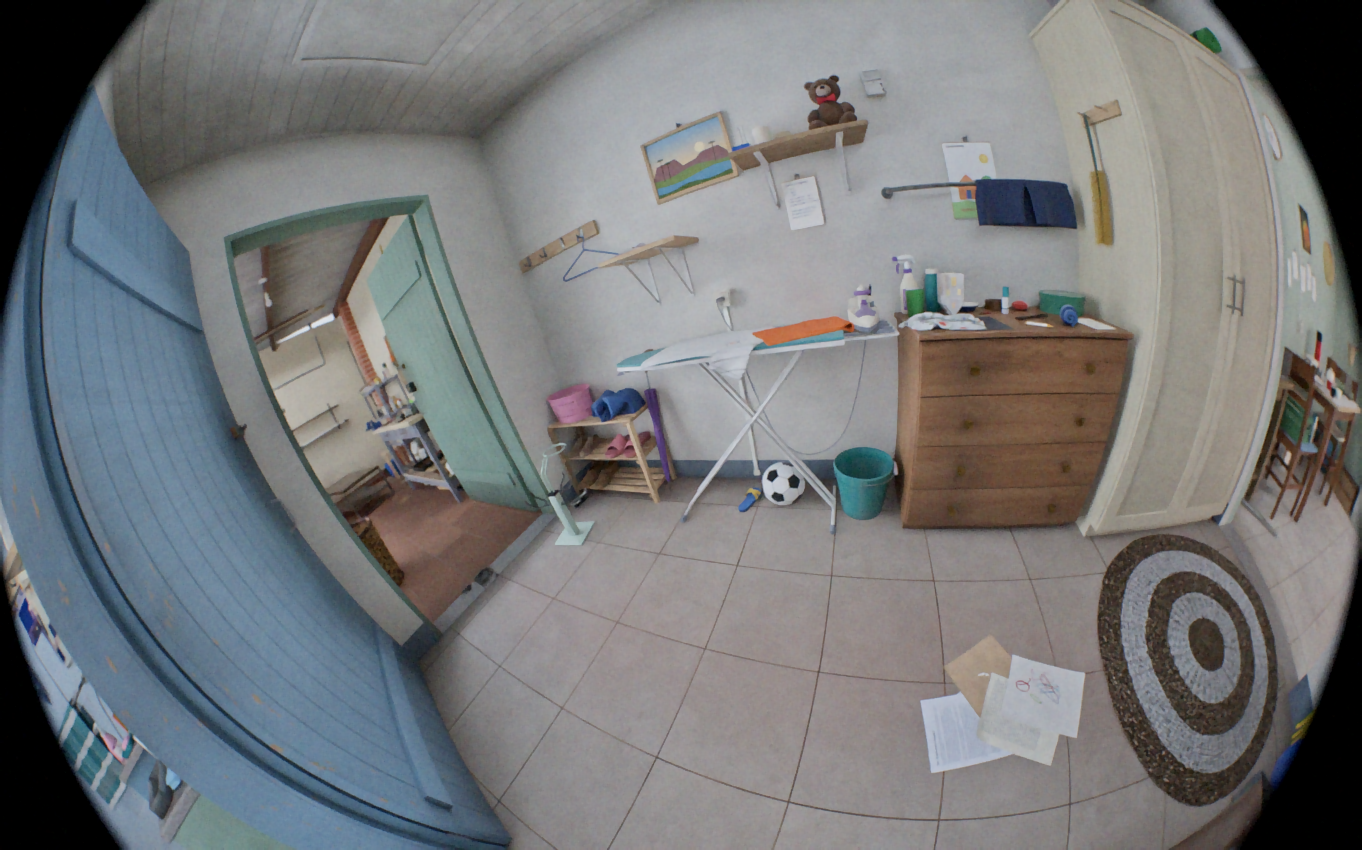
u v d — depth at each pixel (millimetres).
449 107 998
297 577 610
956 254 932
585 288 1696
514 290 1786
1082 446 685
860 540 1264
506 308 1745
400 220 2005
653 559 1518
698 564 1418
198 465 305
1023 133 542
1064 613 612
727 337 1365
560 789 669
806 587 1154
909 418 1093
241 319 566
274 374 2726
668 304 1560
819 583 1150
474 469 2290
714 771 673
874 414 1408
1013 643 648
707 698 881
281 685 279
